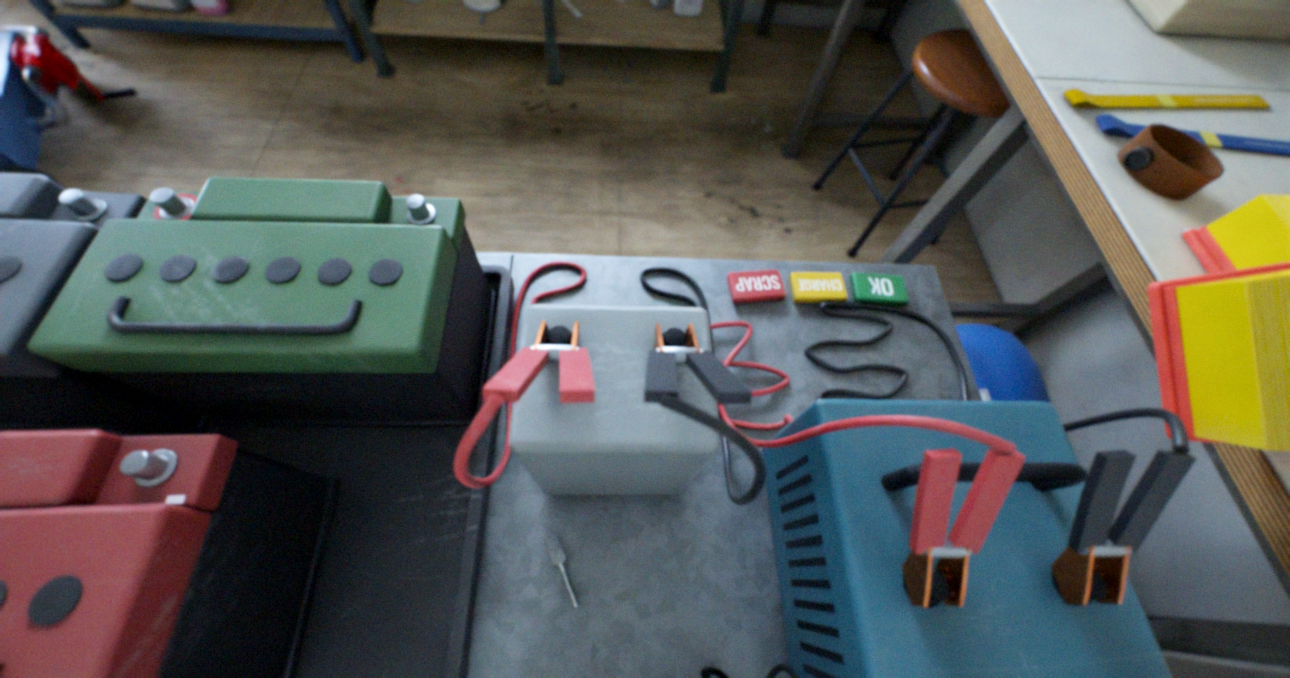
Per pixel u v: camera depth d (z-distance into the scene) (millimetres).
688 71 1826
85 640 255
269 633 379
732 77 1825
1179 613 963
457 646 402
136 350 333
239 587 348
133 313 344
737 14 1536
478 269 510
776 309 611
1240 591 871
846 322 608
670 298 609
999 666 301
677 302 607
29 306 343
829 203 1551
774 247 1454
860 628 309
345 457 490
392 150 1547
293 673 402
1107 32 699
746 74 1838
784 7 1942
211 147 1508
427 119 1623
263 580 373
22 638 254
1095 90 632
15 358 334
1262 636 792
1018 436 373
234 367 360
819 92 1424
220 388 405
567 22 1637
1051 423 380
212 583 325
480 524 452
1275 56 696
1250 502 415
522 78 1750
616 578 459
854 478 350
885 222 1527
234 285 359
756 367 559
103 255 364
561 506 486
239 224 385
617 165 1575
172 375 378
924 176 1635
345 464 487
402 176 1499
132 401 420
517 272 614
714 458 518
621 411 327
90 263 360
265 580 375
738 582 464
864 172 1361
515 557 462
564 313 359
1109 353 1106
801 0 1852
